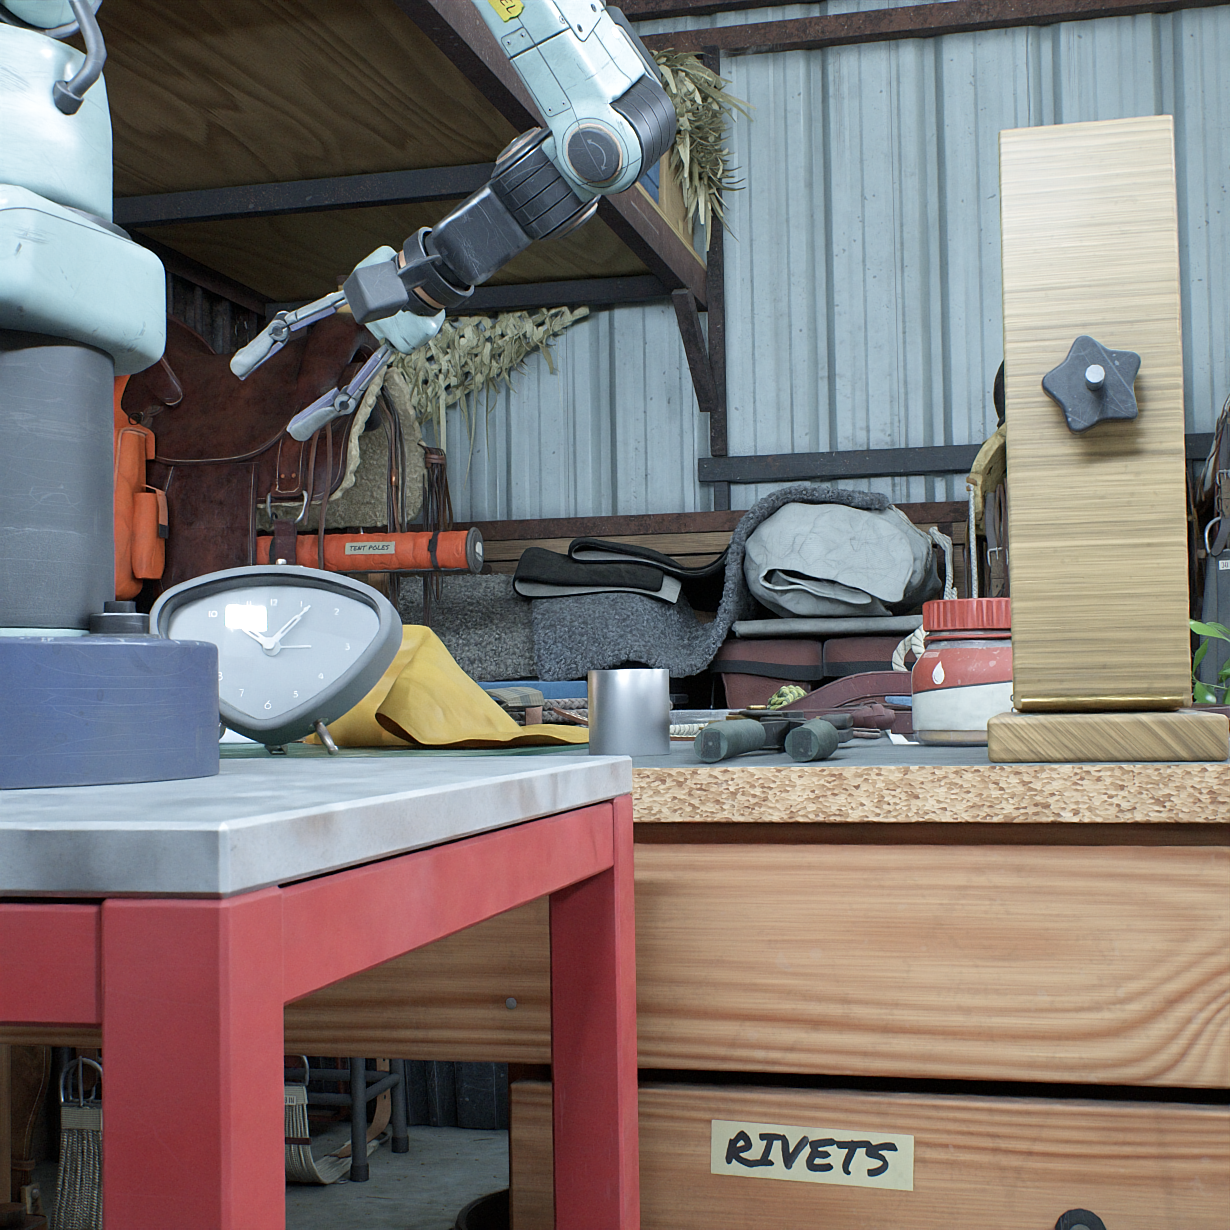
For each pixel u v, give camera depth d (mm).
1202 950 741
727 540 4694
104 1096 366
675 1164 792
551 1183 806
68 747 526
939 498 4654
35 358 562
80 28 578
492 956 817
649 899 800
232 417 3648
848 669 4039
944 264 4658
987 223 4621
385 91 3263
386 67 3139
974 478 3831
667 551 4733
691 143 4466
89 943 370
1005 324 823
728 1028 788
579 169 896
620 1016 697
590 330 4882
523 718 1393
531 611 4166
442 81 3215
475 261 948
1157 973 745
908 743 1053
